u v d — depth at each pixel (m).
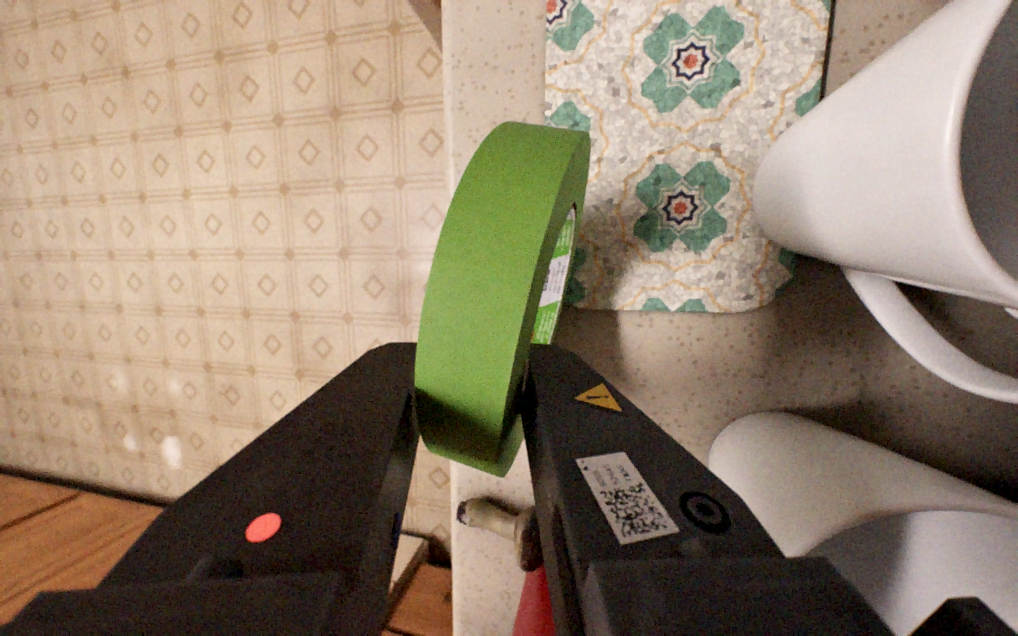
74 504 1.515
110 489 1.755
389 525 0.071
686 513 0.063
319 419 0.079
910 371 0.169
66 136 1.493
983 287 0.082
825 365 0.176
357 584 0.051
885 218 0.093
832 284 0.171
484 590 0.242
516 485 0.225
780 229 0.150
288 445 0.072
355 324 1.295
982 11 0.070
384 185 1.192
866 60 0.156
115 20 1.352
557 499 0.067
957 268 0.083
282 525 0.057
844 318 0.172
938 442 0.170
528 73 0.189
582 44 0.179
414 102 1.129
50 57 1.452
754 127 0.167
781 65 0.161
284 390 1.414
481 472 0.230
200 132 1.334
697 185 0.176
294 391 1.403
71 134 1.485
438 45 0.587
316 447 0.072
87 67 1.415
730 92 0.167
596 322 0.199
